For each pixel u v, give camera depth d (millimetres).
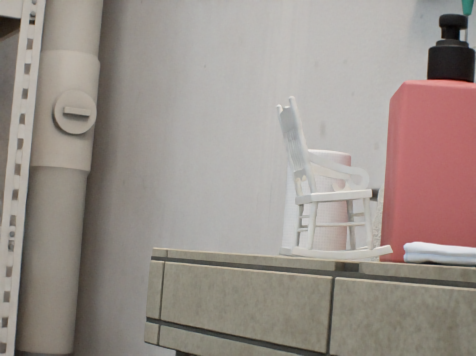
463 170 712
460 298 449
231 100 1635
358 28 1351
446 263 571
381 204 1146
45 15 2016
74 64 1975
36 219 1963
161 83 1872
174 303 690
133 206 1925
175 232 1761
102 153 2086
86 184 2022
